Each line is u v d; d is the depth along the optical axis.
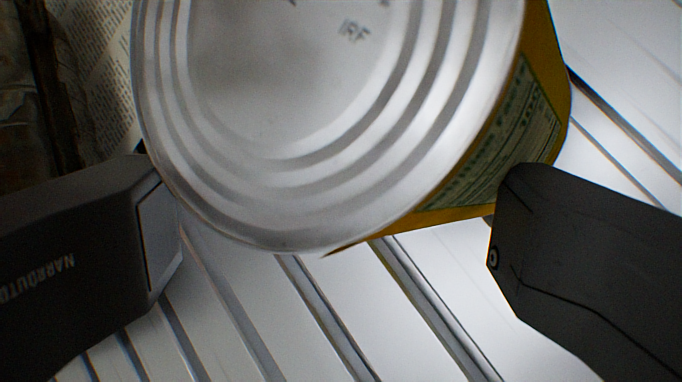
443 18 0.060
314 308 0.194
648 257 0.063
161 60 0.088
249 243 0.078
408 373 0.171
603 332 0.071
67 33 0.280
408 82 0.063
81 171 0.084
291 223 0.073
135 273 0.081
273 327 0.203
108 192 0.075
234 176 0.079
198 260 0.227
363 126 0.066
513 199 0.089
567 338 0.078
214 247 0.220
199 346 0.226
